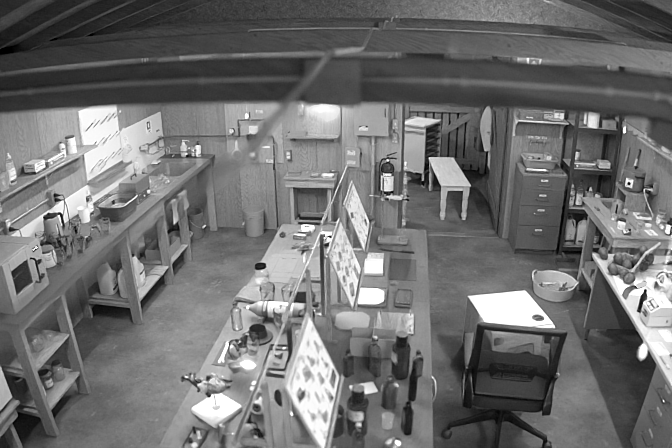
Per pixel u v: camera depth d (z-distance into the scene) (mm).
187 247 5593
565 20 5257
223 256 5783
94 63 4566
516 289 5066
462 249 5903
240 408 2297
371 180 6019
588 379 3767
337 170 6097
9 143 3501
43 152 3933
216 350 2721
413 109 8207
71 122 4297
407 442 2124
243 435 2053
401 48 2171
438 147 8035
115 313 4685
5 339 185
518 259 5656
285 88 1070
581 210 5517
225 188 6338
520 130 5679
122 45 2290
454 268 5491
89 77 1105
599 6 3554
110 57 2317
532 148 5735
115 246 270
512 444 3219
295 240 3979
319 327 2926
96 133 4693
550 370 2822
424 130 7494
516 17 5321
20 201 3677
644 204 4404
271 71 1060
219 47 2252
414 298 3201
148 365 4000
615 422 3312
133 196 4506
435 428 3396
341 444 2120
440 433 3351
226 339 2814
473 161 8396
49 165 3781
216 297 4982
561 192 5439
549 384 2883
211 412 2255
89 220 4295
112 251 266
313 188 6211
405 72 1031
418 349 2728
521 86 1005
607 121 5202
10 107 1153
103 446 3167
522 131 5681
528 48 2104
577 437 3222
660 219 4088
